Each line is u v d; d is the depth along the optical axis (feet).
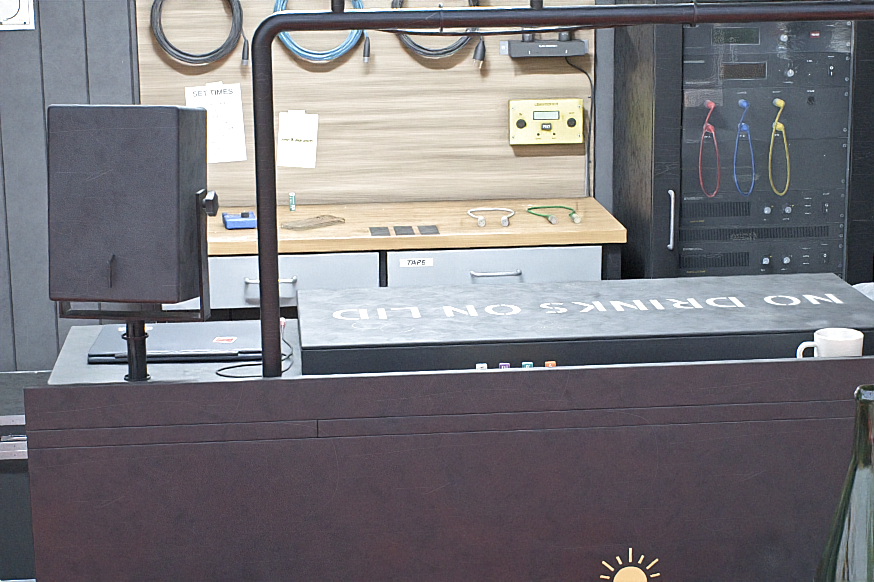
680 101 14.923
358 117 16.388
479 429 9.672
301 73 16.256
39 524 9.568
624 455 9.777
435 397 9.611
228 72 16.197
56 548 9.604
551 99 16.442
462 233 15.093
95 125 9.343
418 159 16.519
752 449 9.835
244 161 16.381
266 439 9.581
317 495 9.670
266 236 9.442
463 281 15.169
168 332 11.205
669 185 15.068
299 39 16.190
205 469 9.584
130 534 9.624
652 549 9.909
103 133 9.340
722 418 9.781
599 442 9.748
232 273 14.979
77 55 16.093
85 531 9.599
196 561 9.690
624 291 11.394
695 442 9.797
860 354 9.909
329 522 9.709
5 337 16.582
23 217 16.360
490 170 16.601
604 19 9.358
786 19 9.457
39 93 16.136
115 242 9.377
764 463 9.859
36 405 9.428
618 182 16.545
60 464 9.507
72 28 16.039
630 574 9.927
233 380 9.499
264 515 9.668
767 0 14.807
